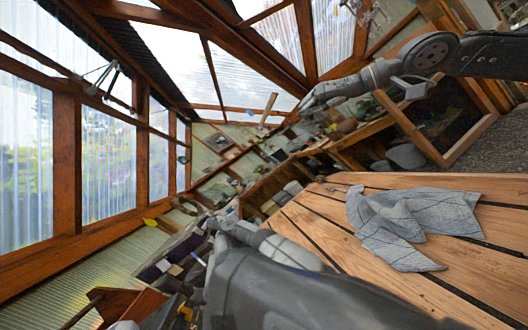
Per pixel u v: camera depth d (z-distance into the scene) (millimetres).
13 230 619
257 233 108
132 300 575
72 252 697
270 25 1104
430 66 239
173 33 989
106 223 946
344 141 1408
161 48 1111
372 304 56
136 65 1169
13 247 620
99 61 1007
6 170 601
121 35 1002
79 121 783
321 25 1336
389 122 1201
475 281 187
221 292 78
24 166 658
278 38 1189
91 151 953
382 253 275
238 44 971
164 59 1232
